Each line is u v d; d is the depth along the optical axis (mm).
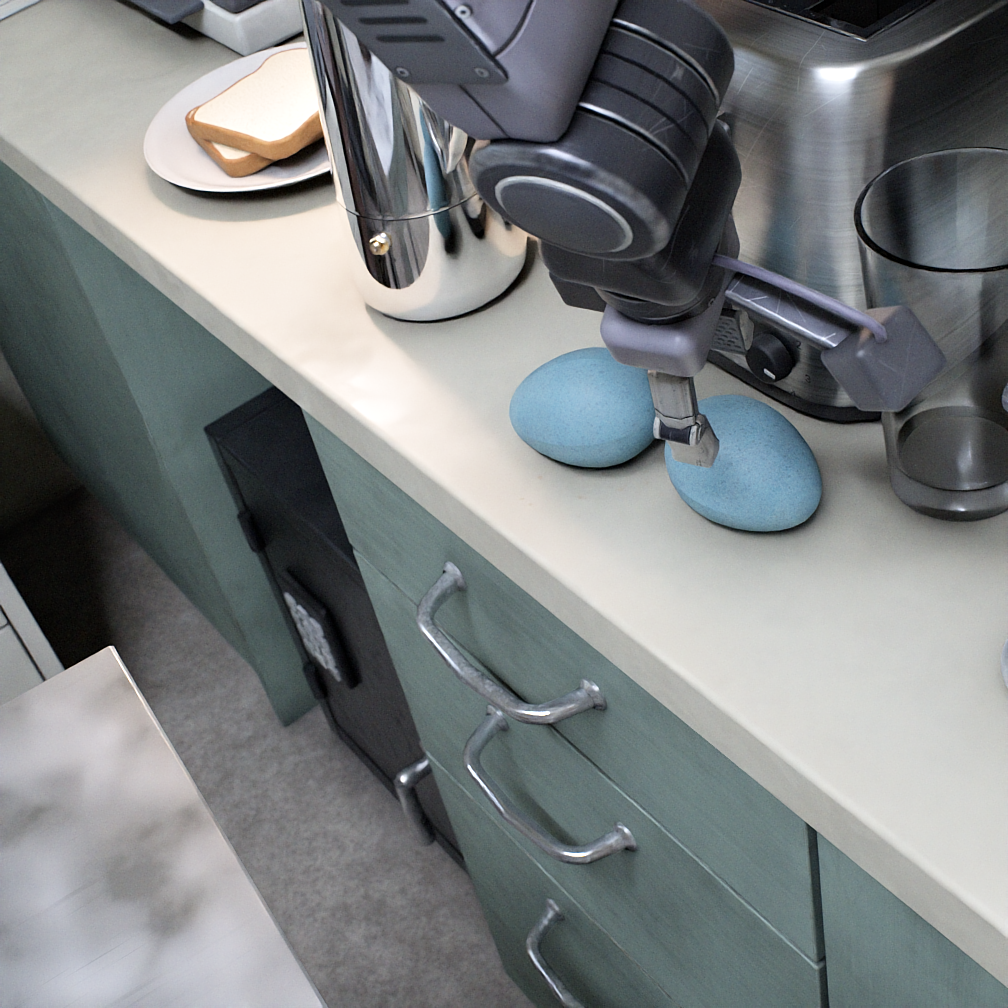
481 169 397
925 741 601
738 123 665
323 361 861
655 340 492
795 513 667
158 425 1534
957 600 650
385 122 783
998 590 649
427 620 868
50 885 625
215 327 953
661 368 508
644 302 469
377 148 793
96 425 1774
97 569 2144
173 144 1060
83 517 2234
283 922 1664
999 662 622
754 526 677
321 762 1816
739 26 660
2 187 1459
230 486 1556
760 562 687
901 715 612
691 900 873
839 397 723
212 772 1836
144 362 1488
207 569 1698
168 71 1174
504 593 844
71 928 608
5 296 1797
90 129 1127
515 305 866
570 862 899
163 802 646
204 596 1817
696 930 896
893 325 440
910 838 571
